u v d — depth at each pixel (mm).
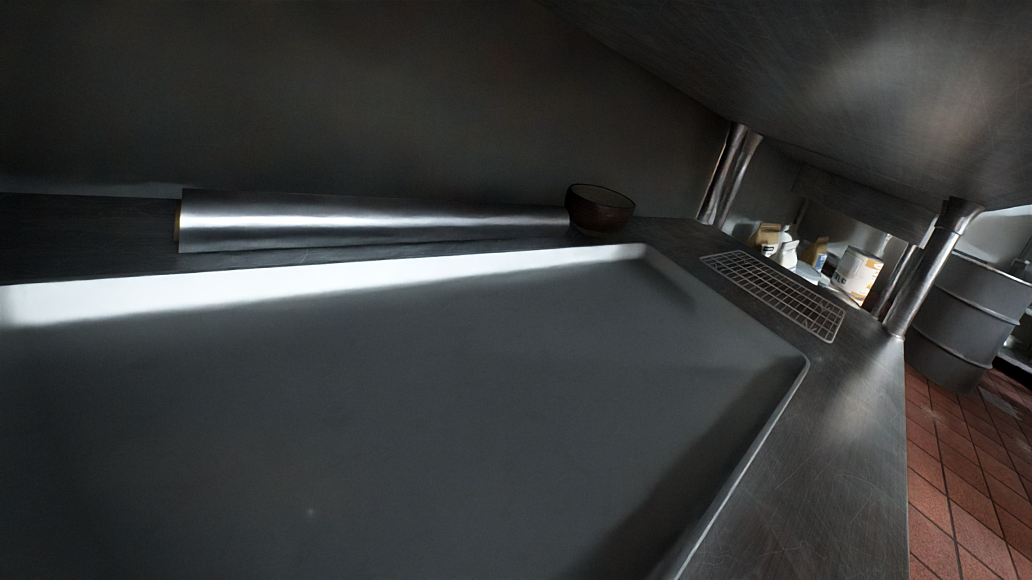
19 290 151
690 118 839
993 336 1626
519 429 198
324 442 157
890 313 791
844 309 722
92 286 165
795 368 373
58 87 245
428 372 209
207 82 291
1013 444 1430
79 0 238
